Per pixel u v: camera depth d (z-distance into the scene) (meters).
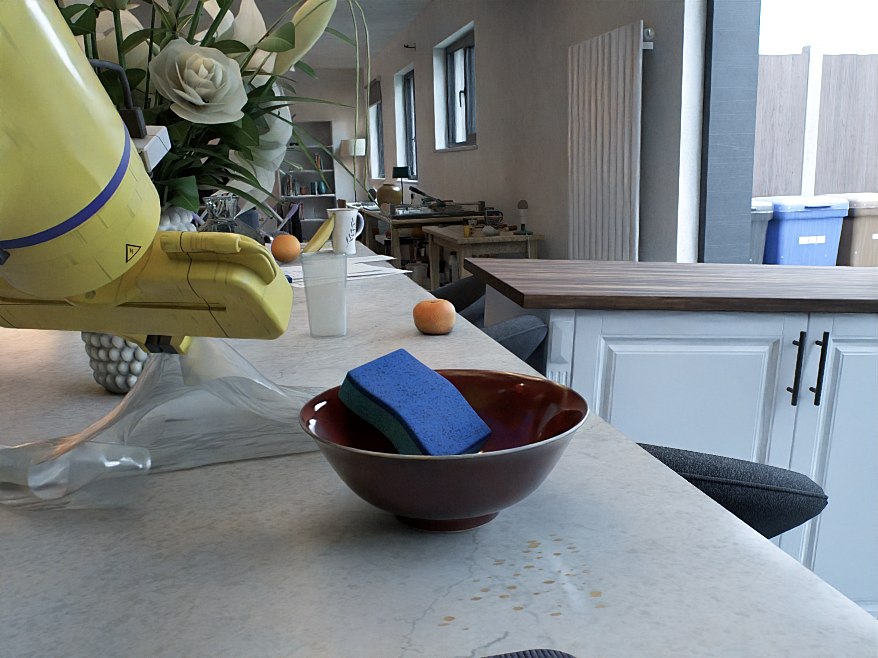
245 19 0.911
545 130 4.421
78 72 0.348
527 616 0.436
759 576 0.470
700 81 2.991
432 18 6.929
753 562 0.487
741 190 3.058
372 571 0.490
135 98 0.962
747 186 3.061
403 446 0.572
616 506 0.571
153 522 0.567
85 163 0.363
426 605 0.450
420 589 0.467
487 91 5.461
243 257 0.451
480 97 5.640
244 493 0.613
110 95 0.785
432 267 5.179
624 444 0.693
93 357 0.883
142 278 0.456
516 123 4.904
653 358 1.552
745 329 1.569
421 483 0.479
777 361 1.595
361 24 7.873
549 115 4.345
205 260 0.457
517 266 1.896
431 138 7.317
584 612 0.439
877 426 1.660
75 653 0.415
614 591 0.459
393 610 0.446
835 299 1.564
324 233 2.187
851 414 1.645
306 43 0.891
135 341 0.549
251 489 0.620
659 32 3.117
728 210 3.063
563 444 0.509
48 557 0.520
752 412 1.609
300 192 11.418
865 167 5.552
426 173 7.648
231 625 0.436
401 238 7.251
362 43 9.103
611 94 3.357
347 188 11.697
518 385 0.626
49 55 0.326
